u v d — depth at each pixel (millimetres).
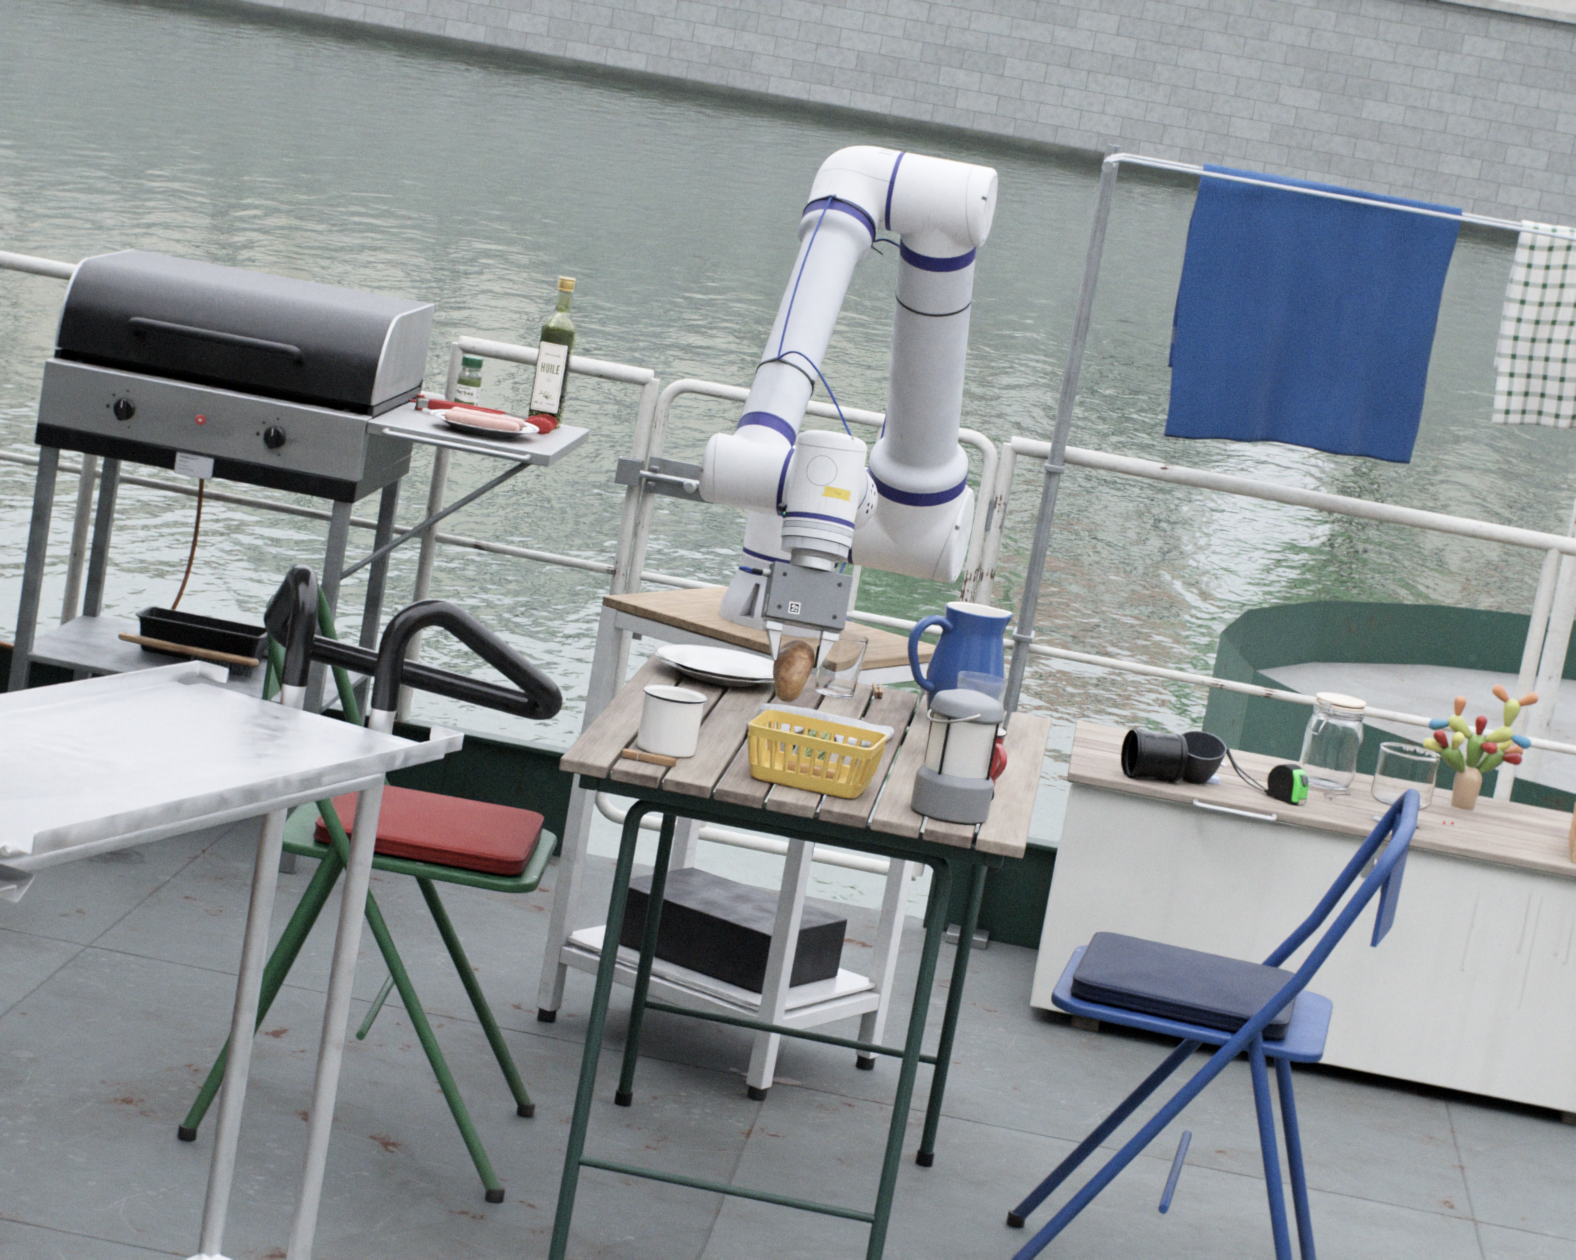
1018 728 5546
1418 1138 6361
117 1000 5875
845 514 5150
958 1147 5868
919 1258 5320
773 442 5319
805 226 5555
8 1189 4970
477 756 7264
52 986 5889
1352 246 6815
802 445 5167
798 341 5415
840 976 6180
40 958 6026
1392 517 6975
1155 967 5186
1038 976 6649
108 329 6723
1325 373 6855
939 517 5892
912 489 5850
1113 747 6857
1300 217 6806
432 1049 5215
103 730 3707
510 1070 5635
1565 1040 6559
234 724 3833
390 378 6788
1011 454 7040
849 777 4842
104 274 6769
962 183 5552
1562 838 6733
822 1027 6409
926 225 5578
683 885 6189
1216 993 5119
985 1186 5697
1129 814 6582
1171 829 6578
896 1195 5581
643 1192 5398
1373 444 6869
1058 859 6611
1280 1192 5057
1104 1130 5475
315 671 6741
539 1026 6128
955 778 4817
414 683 4112
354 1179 5242
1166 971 5175
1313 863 6559
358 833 3958
